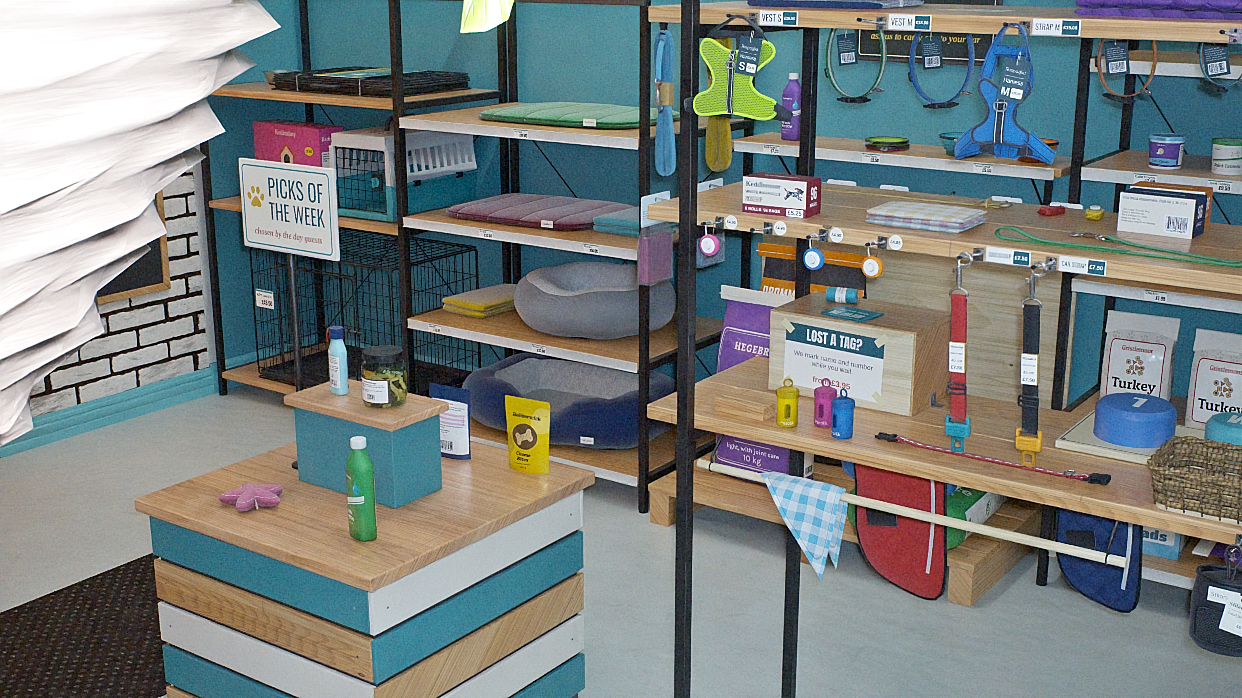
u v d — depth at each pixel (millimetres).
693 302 2661
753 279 4984
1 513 4632
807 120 2927
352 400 3145
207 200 5644
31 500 4743
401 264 5019
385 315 6076
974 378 4548
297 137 5494
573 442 4828
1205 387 3805
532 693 3261
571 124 4578
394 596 2822
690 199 2597
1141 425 2485
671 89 2748
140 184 206
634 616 3922
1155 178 3670
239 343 5984
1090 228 2457
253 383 5732
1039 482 2379
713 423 2709
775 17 2443
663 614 3934
